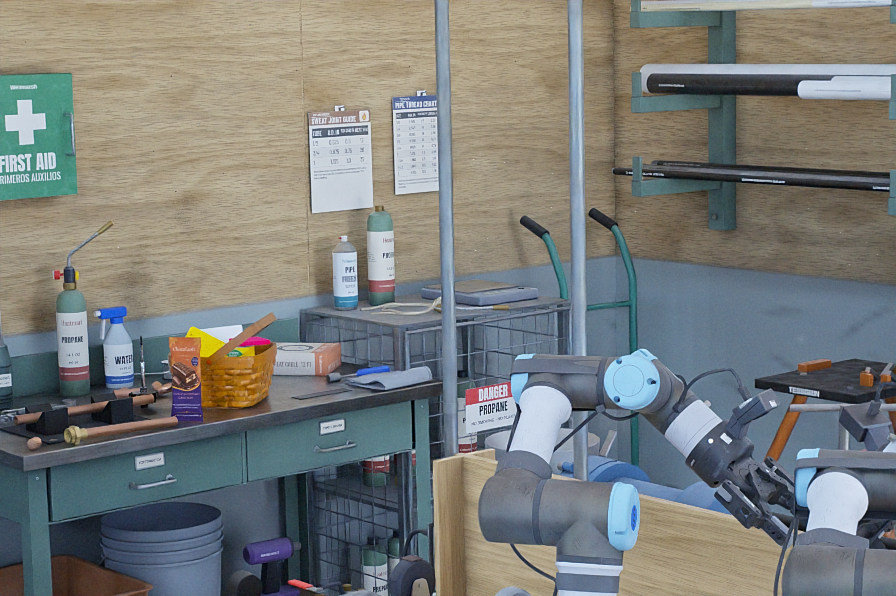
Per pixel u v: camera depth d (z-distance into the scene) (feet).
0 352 15.545
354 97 18.184
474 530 9.957
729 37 18.984
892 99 16.145
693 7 18.423
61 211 16.303
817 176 17.664
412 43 18.573
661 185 18.603
